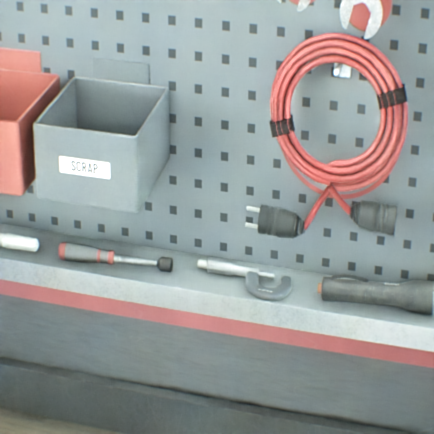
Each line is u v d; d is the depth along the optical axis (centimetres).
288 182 138.2
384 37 127.8
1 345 164.8
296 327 132.8
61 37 138.8
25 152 131.0
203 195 142.1
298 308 131.8
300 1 123.9
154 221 145.5
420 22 126.0
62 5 137.1
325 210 138.3
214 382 156.9
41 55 140.6
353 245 139.1
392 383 149.3
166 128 137.5
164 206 144.2
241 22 131.8
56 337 161.4
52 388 161.4
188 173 141.4
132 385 158.7
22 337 163.1
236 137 137.8
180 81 136.9
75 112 141.4
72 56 139.5
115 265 142.9
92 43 138.0
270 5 130.1
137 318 156.2
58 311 159.5
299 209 139.2
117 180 126.9
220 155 139.3
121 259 142.0
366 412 152.2
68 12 137.3
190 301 135.4
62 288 139.8
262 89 134.4
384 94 124.8
